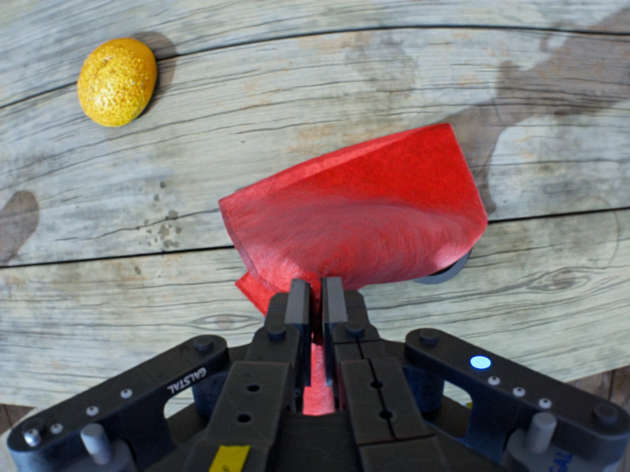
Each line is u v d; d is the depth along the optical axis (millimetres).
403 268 213
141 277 332
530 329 324
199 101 312
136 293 334
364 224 192
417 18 296
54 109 318
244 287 327
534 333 324
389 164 308
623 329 320
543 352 326
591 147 301
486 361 87
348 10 298
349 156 311
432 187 306
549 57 294
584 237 311
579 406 66
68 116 318
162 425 83
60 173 325
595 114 298
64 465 63
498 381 79
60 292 339
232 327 334
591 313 319
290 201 293
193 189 321
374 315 327
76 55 311
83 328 342
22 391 357
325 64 305
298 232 197
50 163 324
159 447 83
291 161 315
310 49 304
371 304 326
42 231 332
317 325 137
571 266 315
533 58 295
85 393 77
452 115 305
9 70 314
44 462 59
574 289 317
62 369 350
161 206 324
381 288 324
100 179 324
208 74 309
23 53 312
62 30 308
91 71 277
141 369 88
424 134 303
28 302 342
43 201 329
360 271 172
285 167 316
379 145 308
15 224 333
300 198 297
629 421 59
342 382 80
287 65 306
